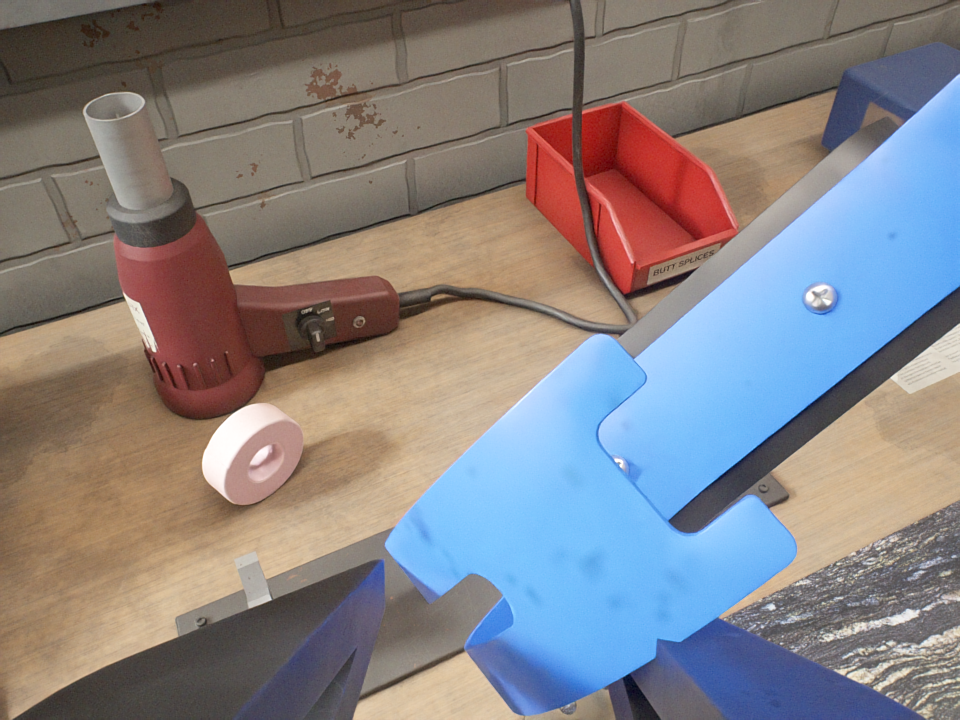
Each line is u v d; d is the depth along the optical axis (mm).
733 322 200
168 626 520
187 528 571
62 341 711
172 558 555
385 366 678
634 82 885
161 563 552
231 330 611
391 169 820
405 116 788
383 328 695
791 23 929
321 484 595
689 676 90
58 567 553
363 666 129
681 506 201
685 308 205
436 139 820
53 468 613
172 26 646
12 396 666
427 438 622
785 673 90
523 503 108
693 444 203
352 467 605
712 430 202
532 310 722
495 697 482
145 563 553
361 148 789
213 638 98
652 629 102
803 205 197
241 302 619
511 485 108
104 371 684
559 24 797
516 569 111
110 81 652
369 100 761
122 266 556
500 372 670
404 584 529
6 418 650
